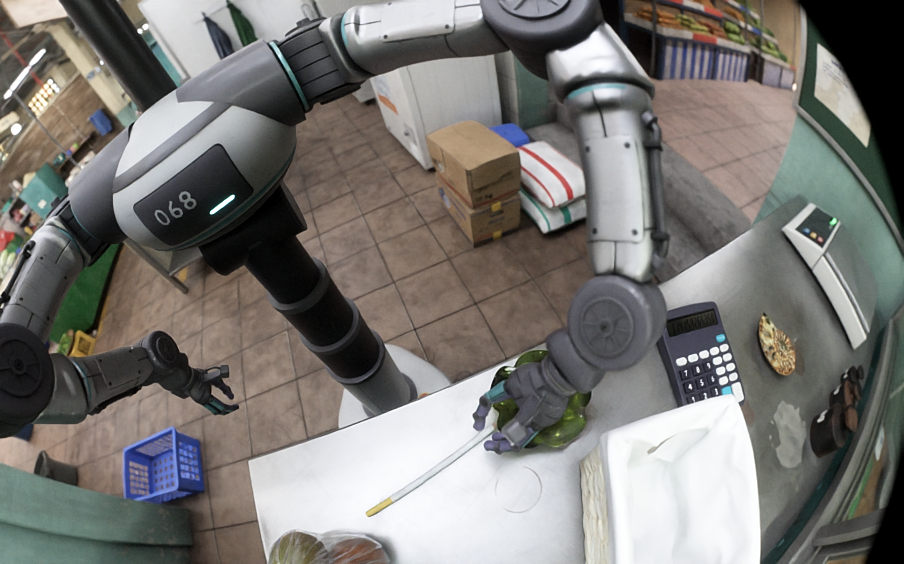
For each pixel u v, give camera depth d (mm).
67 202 273
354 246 1863
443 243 1669
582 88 133
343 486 405
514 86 1507
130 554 978
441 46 192
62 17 778
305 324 584
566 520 298
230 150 260
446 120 1663
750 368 260
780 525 138
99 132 3525
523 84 1459
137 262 2864
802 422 173
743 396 244
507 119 1814
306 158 2607
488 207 1385
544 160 1341
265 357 1689
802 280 234
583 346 183
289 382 1572
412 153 2029
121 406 1935
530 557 293
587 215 173
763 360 251
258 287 1969
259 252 439
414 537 348
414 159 2113
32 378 179
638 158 130
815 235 189
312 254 1946
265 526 407
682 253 1031
